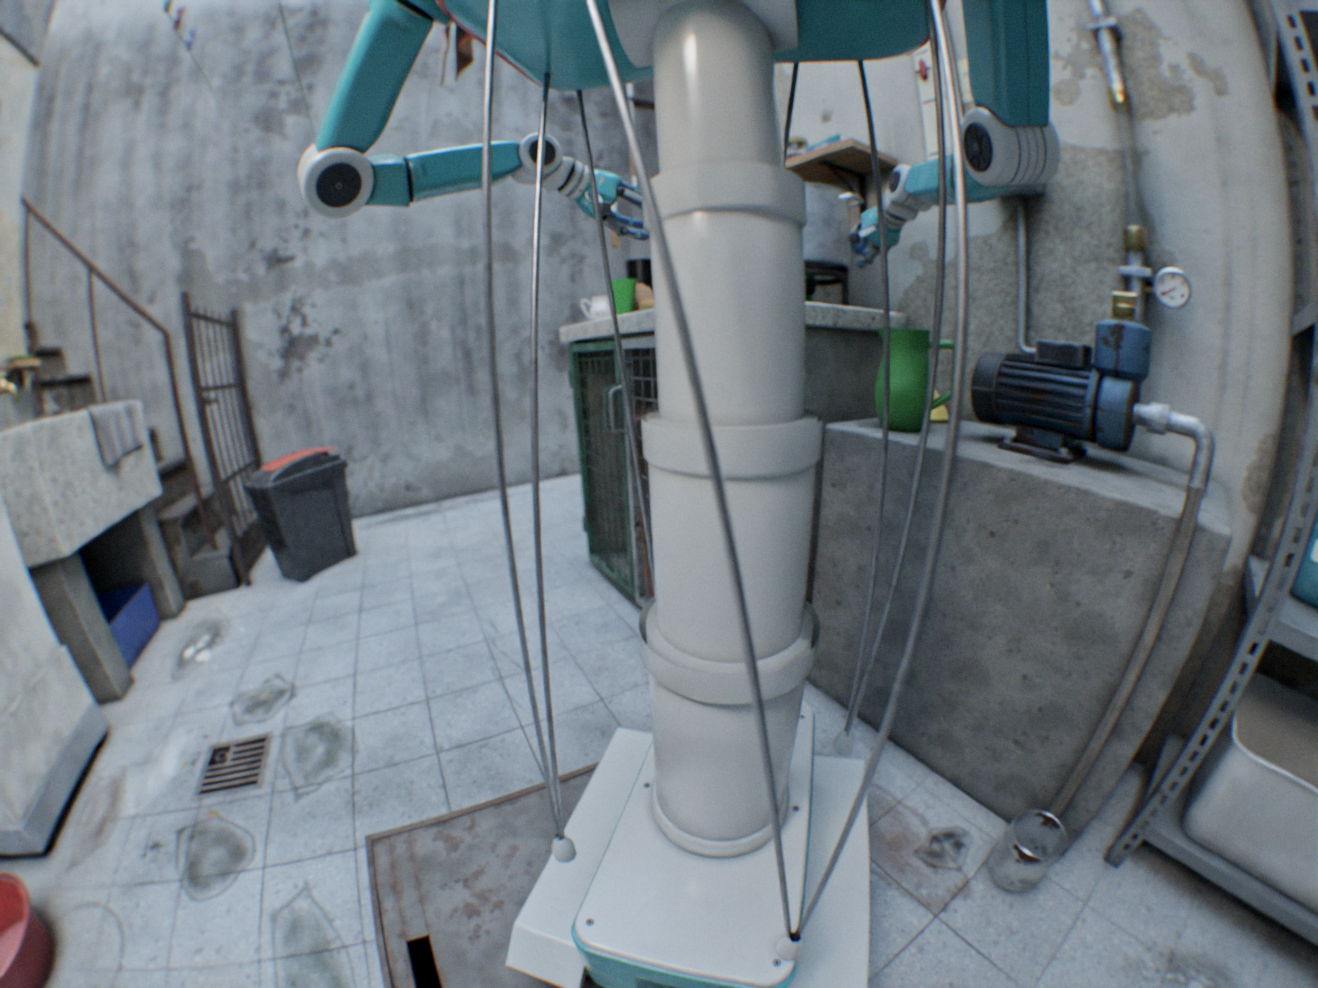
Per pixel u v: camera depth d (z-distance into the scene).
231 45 1.234
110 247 1.320
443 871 0.647
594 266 2.698
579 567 1.772
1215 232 0.356
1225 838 0.290
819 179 1.040
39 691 0.542
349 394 2.267
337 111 0.358
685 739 0.419
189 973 0.340
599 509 1.703
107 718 0.826
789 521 0.346
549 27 0.266
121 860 0.471
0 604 0.473
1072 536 0.503
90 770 0.641
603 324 1.203
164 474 1.600
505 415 2.728
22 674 0.499
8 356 0.780
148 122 1.174
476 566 1.819
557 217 2.497
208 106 1.332
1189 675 0.530
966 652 0.690
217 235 1.642
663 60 0.257
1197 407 0.481
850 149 0.822
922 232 0.899
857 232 0.692
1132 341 0.444
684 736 0.418
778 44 0.259
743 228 0.277
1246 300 0.346
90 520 0.882
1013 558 0.594
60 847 0.417
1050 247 0.653
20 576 0.557
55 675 0.615
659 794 0.501
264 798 0.730
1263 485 0.385
